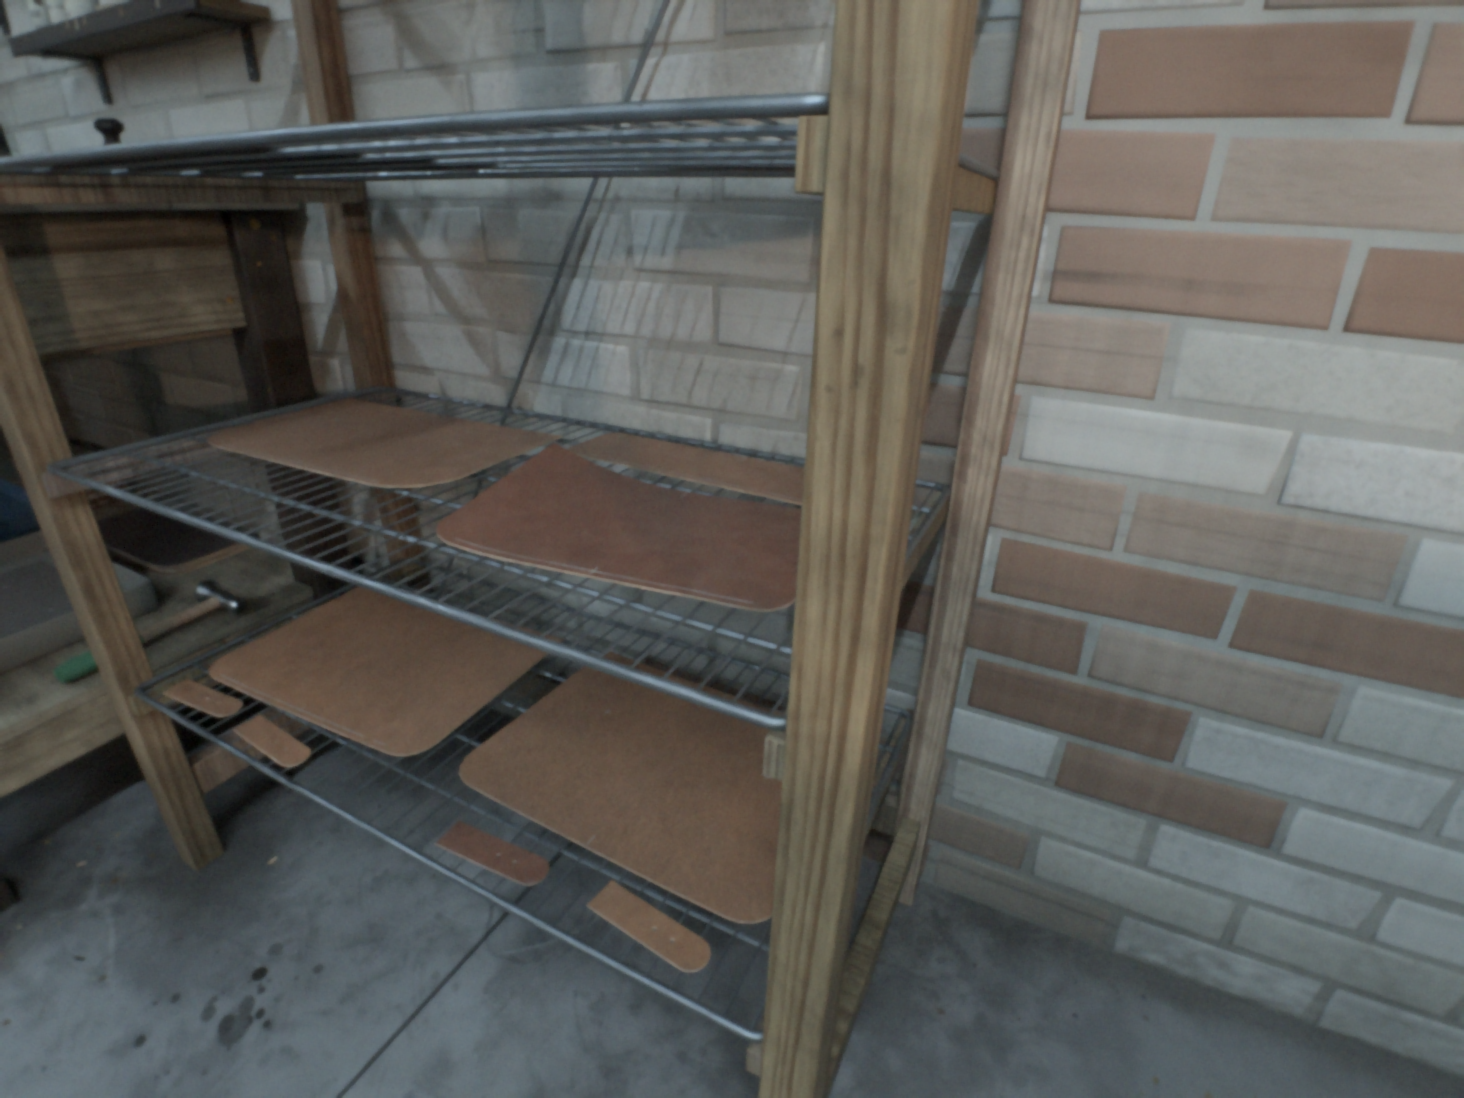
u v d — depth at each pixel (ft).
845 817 1.168
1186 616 2.234
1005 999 2.653
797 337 2.478
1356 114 1.627
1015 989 2.690
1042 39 1.737
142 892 2.937
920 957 2.810
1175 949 2.687
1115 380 2.083
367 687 2.720
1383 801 2.149
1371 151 1.640
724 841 2.100
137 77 3.573
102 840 3.171
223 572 4.036
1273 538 2.044
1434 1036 2.335
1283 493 1.989
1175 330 1.974
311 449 2.447
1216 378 1.967
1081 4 1.789
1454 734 1.995
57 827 3.222
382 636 3.048
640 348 2.787
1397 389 1.785
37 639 3.173
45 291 2.598
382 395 3.378
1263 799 2.324
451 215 2.965
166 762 2.842
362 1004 2.564
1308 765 2.217
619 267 2.701
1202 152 1.790
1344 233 1.725
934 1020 2.579
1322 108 1.651
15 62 4.053
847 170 0.804
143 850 3.136
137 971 2.618
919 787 2.767
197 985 2.587
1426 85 1.545
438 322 3.232
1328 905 2.349
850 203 0.816
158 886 2.969
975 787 2.833
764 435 2.678
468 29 2.611
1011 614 2.501
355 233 3.114
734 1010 2.601
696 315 2.628
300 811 3.398
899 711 2.698
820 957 1.328
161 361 4.456
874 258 0.826
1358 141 1.645
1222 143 1.772
